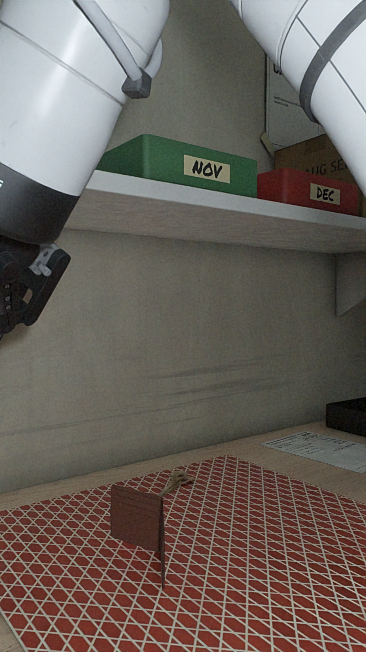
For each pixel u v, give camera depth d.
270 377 1.031
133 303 0.822
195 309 0.902
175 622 0.414
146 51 0.240
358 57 0.167
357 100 0.172
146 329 0.840
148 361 0.845
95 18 0.205
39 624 0.411
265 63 0.982
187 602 0.442
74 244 0.754
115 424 0.811
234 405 0.972
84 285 0.767
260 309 1.004
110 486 0.719
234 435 0.975
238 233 0.797
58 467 0.754
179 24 0.853
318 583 0.472
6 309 0.308
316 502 0.662
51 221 0.258
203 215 0.631
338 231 0.774
